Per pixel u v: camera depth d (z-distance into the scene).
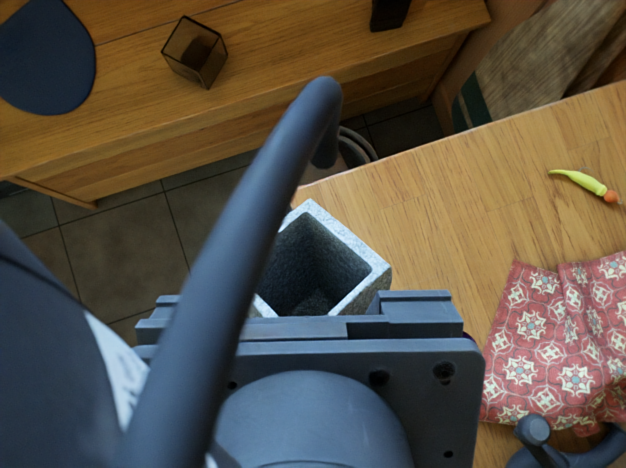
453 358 0.130
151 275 1.298
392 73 1.075
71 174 1.027
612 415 0.388
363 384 0.132
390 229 0.416
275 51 0.890
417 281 0.412
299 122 0.057
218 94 0.879
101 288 1.292
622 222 0.421
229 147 1.191
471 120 0.971
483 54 1.021
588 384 0.364
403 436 0.129
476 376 0.132
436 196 0.420
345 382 0.129
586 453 0.383
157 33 0.889
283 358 0.129
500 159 0.424
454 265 0.414
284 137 0.054
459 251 0.415
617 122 0.430
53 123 0.867
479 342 0.408
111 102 0.873
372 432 0.115
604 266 0.411
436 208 0.419
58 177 1.019
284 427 0.110
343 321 0.144
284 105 1.045
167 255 1.305
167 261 1.303
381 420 0.123
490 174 0.423
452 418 0.137
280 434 0.108
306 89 0.067
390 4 0.816
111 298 1.290
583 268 0.407
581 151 0.427
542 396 0.375
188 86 0.879
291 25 0.896
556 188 0.423
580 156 0.426
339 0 0.903
